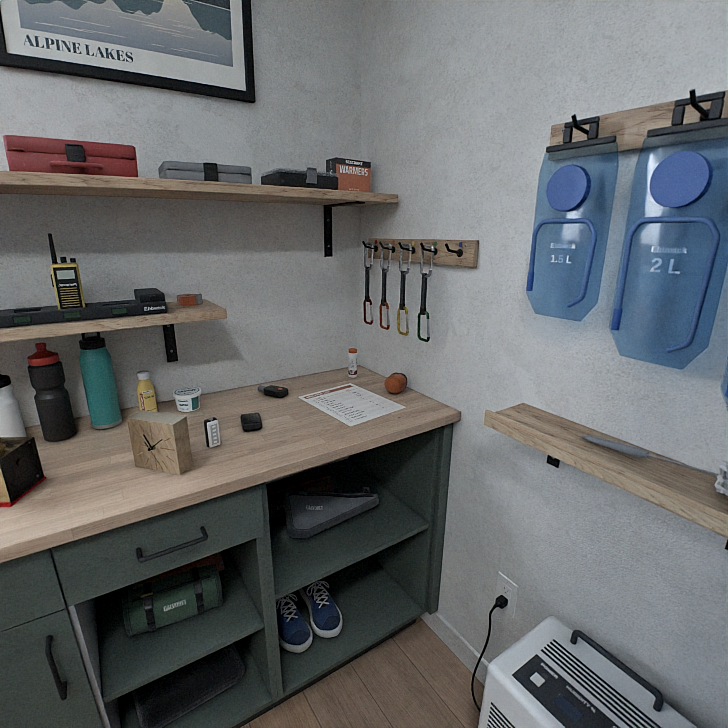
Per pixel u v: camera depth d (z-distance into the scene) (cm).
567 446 81.5
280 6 121.6
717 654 76.7
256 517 97.9
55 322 94.4
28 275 105.2
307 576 115.8
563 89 85.5
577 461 80.1
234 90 119.0
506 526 117.7
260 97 125.2
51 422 102.5
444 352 128.3
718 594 75.4
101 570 80.9
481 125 104.0
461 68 106.1
